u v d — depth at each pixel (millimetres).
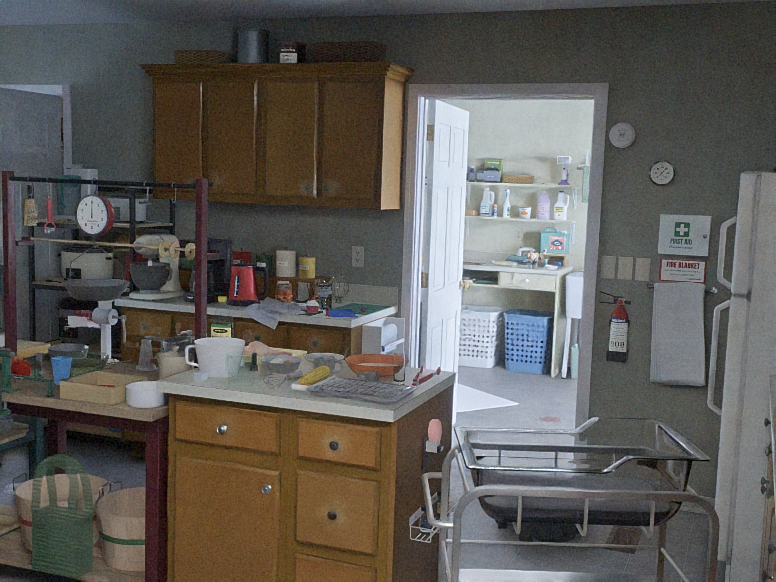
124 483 4924
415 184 5145
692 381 4571
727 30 4515
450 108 5556
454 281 6030
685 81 4605
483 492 2594
